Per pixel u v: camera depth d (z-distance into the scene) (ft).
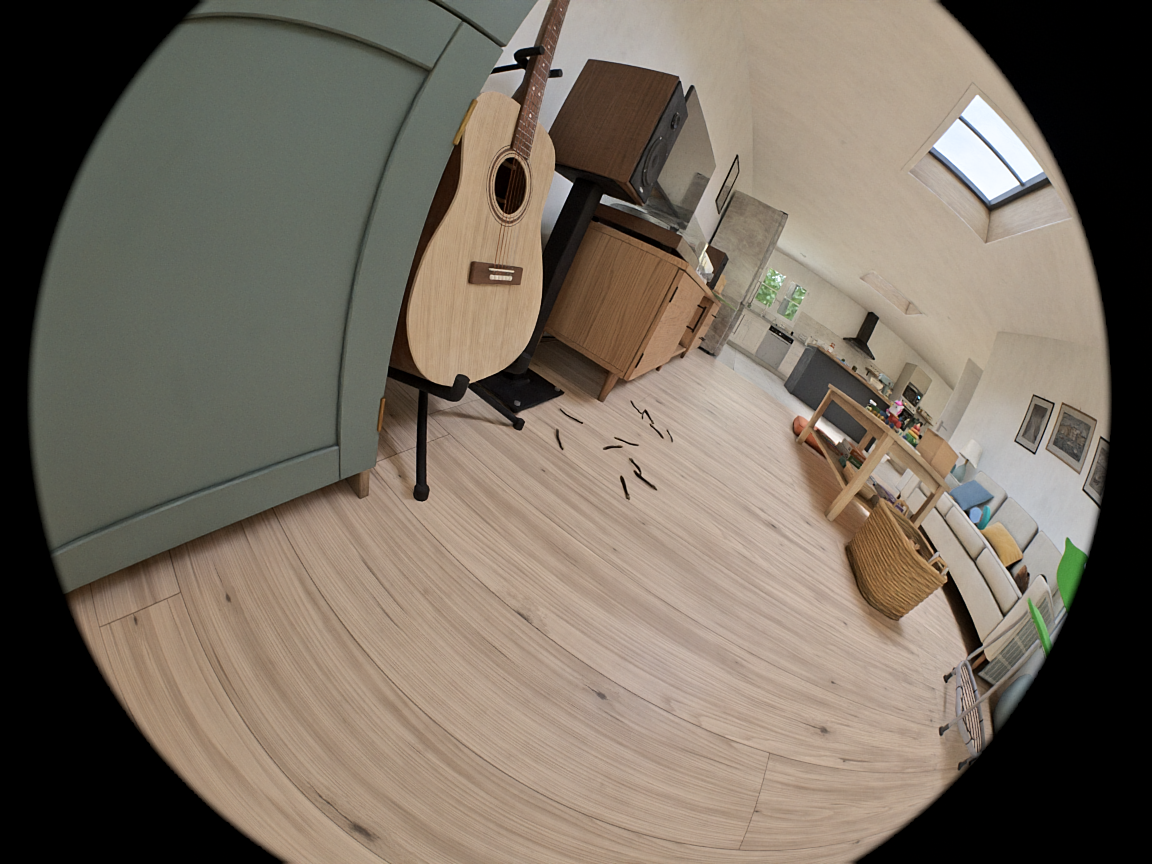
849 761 0.591
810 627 1.715
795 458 5.296
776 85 4.819
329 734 0.491
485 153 1.262
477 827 0.390
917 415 16.347
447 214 1.228
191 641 0.380
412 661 0.907
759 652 1.445
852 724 0.872
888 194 5.667
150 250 0.238
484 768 0.630
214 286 0.452
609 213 3.009
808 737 0.857
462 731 0.739
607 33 2.039
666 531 2.218
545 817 0.492
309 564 1.005
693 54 3.154
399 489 1.603
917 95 1.696
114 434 0.245
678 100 1.789
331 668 0.713
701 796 0.609
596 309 3.266
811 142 6.329
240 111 0.256
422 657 0.940
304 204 0.562
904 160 3.821
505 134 1.317
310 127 0.438
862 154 5.051
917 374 14.790
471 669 0.982
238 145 0.312
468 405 2.571
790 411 9.897
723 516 2.672
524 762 0.697
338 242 0.714
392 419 2.033
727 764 0.765
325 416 0.985
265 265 0.559
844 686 1.197
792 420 8.585
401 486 1.626
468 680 0.936
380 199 0.727
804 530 3.027
